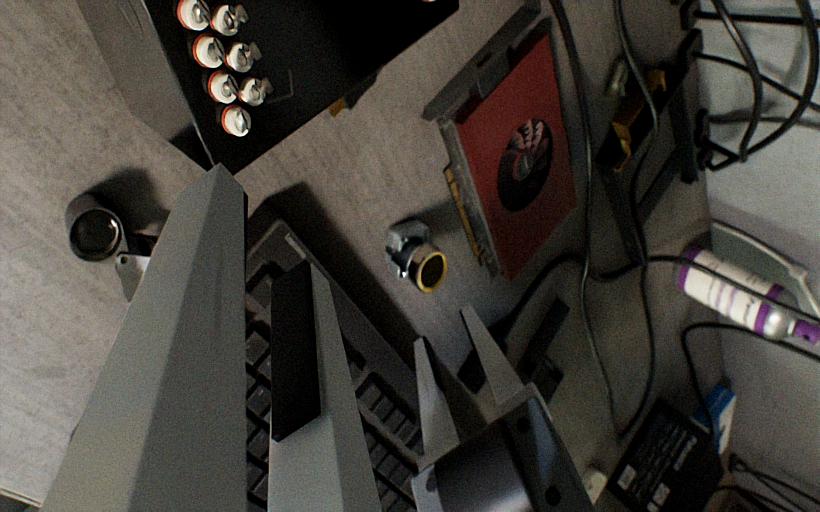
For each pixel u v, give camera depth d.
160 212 0.297
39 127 0.252
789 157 0.584
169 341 0.067
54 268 0.274
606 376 0.648
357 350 0.387
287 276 0.119
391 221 0.400
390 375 0.416
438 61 0.380
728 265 0.688
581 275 0.575
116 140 0.273
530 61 0.406
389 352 0.406
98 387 0.071
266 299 0.319
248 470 0.360
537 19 0.426
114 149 0.274
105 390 0.069
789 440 0.996
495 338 0.503
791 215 0.635
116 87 0.266
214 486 0.062
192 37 0.176
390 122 0.371
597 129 0.521
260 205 0.328
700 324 0.753
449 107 0.373
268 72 0.197
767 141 0.526
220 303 0.080
